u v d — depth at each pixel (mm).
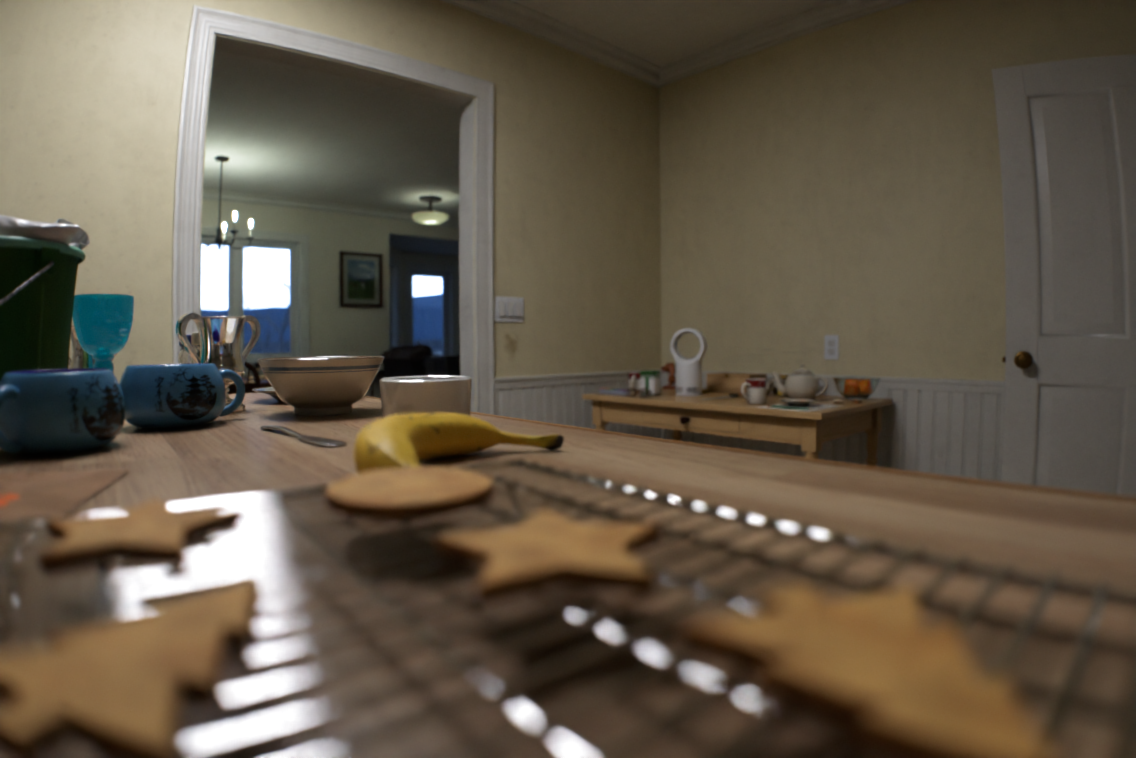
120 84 1614
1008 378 1997
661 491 315
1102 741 91
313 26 2044
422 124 4121
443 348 8863
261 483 327
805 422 2066
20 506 244
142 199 1703
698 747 108
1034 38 1960
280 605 132
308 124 3978
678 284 3349
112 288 1658
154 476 335
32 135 1440
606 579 141
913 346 2426
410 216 7023
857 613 112
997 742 68
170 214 1767
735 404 2309
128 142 1655
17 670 76
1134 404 1726
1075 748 91
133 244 1694
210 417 569
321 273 6363
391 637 152
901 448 2472
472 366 2617
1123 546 193
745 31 2844
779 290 2889
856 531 238
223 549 166
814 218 2733
